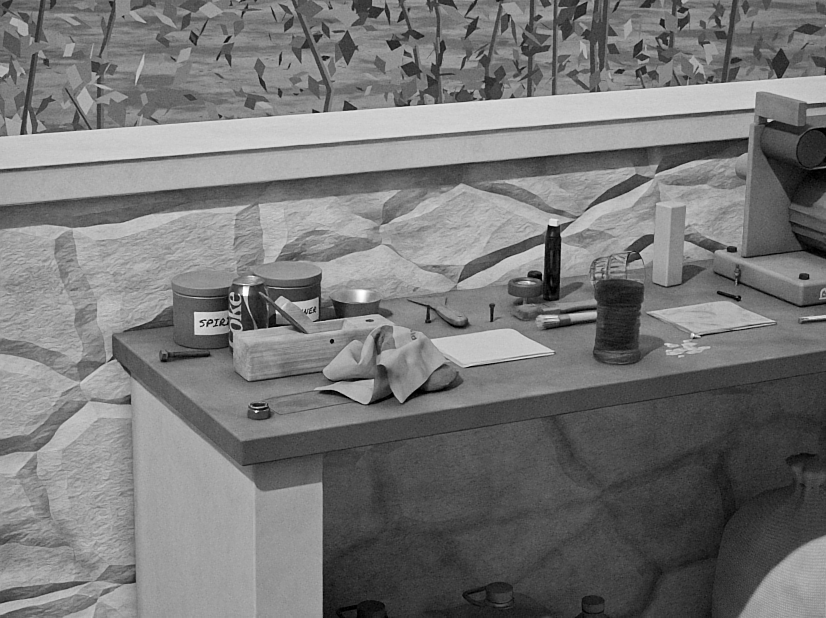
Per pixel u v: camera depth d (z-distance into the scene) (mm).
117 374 3104
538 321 3142
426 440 3414
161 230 3082
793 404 3796
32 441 3065
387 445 3379
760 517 3529
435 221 3314
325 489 3343
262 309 2936
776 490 3594
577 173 3425
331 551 3381
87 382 3083
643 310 3251
